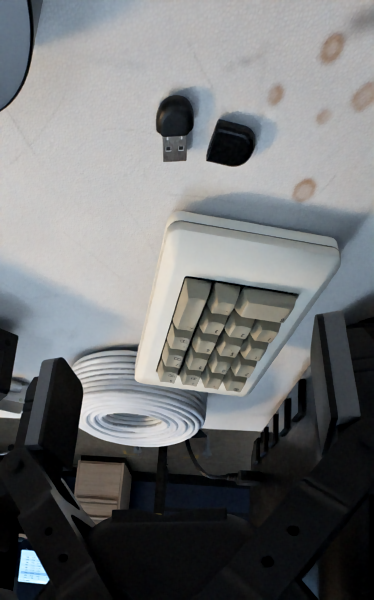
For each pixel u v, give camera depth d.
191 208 0.236
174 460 3.384
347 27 0.151
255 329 0.276
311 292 0.251
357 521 0.262
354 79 0.167
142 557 0.100
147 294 0.317
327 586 0.269
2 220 0.258
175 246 0.232
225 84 0.173
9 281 0.318
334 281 0.284
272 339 0.277
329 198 0.221
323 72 0.165
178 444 2.896
